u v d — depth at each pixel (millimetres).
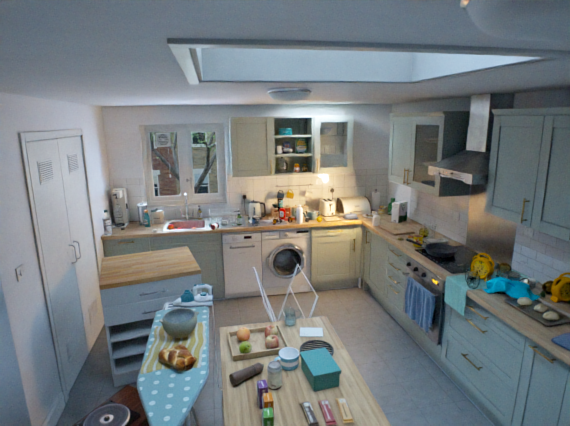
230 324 4050
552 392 2053
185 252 3519
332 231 4575
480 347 2656
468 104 3509
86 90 2248
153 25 774
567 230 2200
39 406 2495
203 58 1783
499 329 2456
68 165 3285
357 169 5120
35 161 2666
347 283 4885
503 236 3152
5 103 2291
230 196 4885
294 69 1868
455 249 3419
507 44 1004
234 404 1641
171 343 2159
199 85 2105
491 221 3285
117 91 2379
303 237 4605
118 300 2910
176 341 2178
